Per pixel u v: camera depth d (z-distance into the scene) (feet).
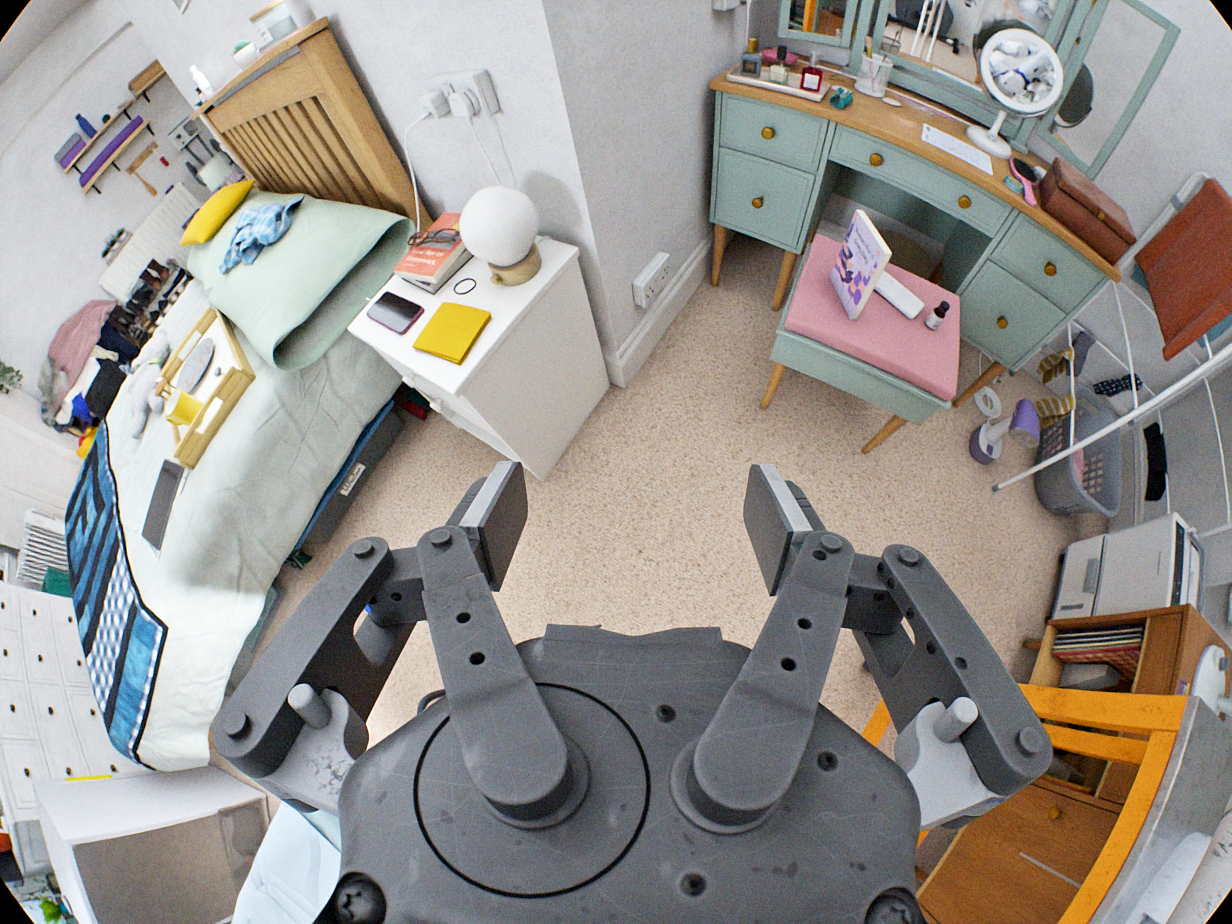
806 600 0.207
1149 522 1.730
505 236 2.010
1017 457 3.418
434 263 2.410
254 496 2.666
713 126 2.946
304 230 2.475
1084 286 1.675
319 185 3.235
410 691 3.345
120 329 4.827
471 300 2.453
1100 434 1.896
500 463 0.401
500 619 0.200
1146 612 1.327
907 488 3.508
